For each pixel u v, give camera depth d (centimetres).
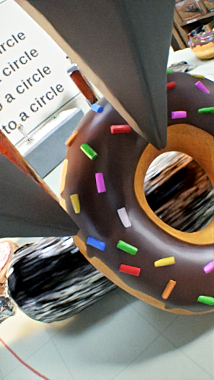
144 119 5.9
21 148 38.3
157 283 7.4
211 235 8.7
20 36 39.5
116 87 5.6
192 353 8.6
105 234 7.9
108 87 6.1
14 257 12.9
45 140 34.9
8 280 12.3
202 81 9.1
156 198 11.7
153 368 9.0
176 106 8.7
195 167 11.9
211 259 7.6
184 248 7.8
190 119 8.9
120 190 8.3
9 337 15.1
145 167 9.5
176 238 8.1
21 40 39.8
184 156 12.5
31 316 11.9
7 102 41.4
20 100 42.4
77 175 8.5
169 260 7.4
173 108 8.7
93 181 8.3
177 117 8.7
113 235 7.9
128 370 9.5
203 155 9.9
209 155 9.6
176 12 161.7
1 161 6.5
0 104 40.8
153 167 13.1
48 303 11.5
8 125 42.3
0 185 5.3
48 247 12.4
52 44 42.7
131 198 8.4
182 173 11.9
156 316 11.1
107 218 8.0
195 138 9.5
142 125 6.4
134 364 9.6
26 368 12.2
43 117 45.1
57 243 12.3
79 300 11.9
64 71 45.0
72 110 37.6
